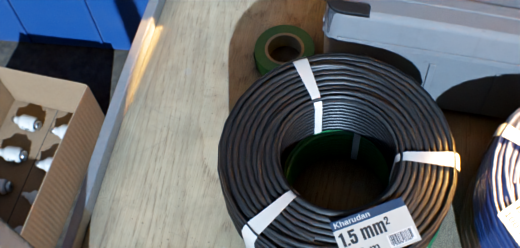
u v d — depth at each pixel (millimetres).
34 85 838
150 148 597
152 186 576
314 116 500
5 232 380
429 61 530
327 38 544
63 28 904
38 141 861
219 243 544
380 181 564
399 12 501
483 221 452
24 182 828
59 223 780
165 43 661
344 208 553
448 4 500
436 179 446
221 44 655
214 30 666
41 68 932
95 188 568
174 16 680
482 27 489
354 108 490
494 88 539
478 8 497
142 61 649
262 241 430
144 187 576
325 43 554
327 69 502
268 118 483
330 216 438
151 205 566
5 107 880
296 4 677
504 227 423
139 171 585
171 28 671
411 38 510
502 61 506
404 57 534
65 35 920
